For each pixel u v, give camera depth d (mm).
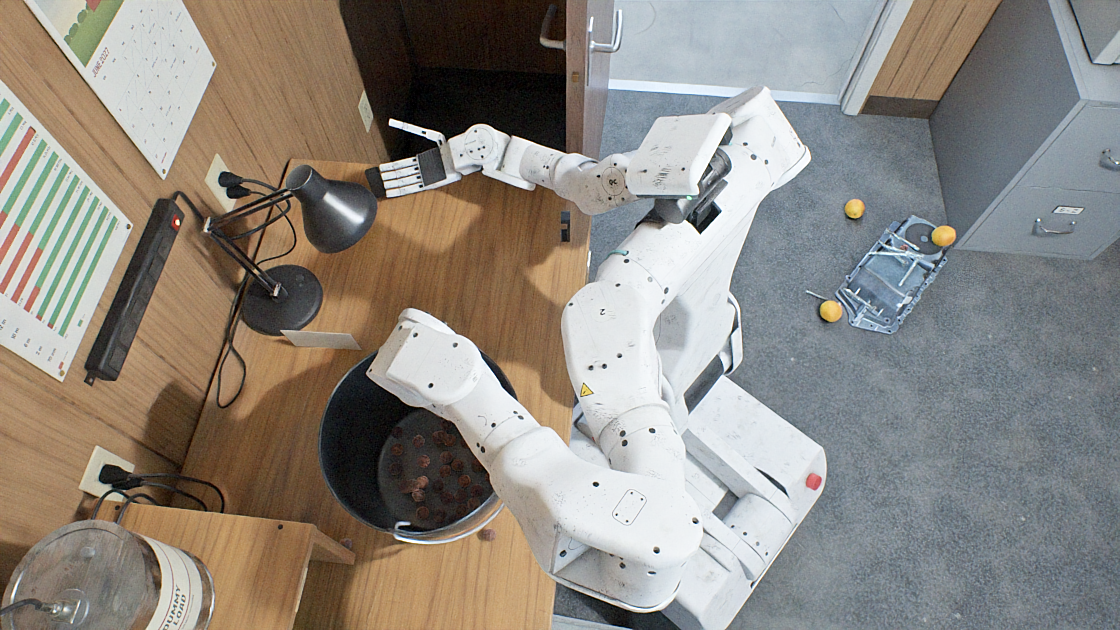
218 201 1439
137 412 1236
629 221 2510
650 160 884
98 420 1143
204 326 1428
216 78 1391
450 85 2827
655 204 926
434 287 1544
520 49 2635
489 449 766
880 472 2079
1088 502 2025
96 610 818
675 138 890
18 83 925
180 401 1365
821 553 1976
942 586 1929
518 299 1526
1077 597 1907
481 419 780
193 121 1328
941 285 2367
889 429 2139
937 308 2327
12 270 934
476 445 780
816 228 2482
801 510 1760
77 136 1039
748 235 2474
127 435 1217
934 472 2075
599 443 822
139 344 1226
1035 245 2364
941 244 2268
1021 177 2086
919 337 2280
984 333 2282
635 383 799
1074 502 2026
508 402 795
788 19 2976
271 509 1327
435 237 1605
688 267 945
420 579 1264
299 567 1019
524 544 1289
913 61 2487
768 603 1919
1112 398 2170
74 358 1072
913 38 2404
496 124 2731
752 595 1929
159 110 1210
